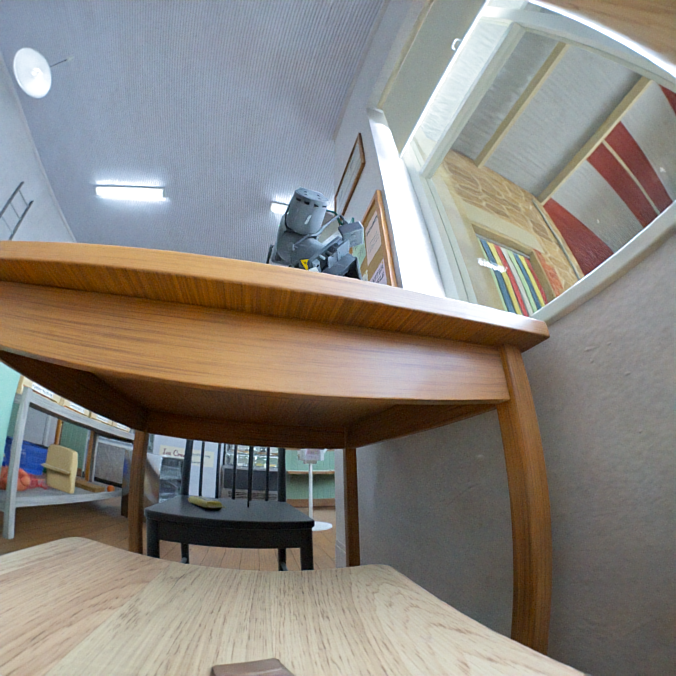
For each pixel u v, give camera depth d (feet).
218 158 9.392
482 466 1.380
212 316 0.715
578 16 0.182
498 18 1.724
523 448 0.831
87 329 0.561
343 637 0.402
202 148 8.850
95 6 2.564
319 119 8.442
